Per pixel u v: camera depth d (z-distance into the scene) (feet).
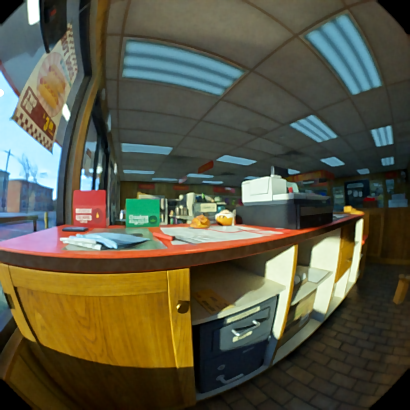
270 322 1.859
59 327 0.721
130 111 6.389
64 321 0.758
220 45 3.148
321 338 2.375
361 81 2.735
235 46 3.138
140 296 1.060
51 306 0.731
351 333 1.992
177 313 1.152
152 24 2.274
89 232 1.758
